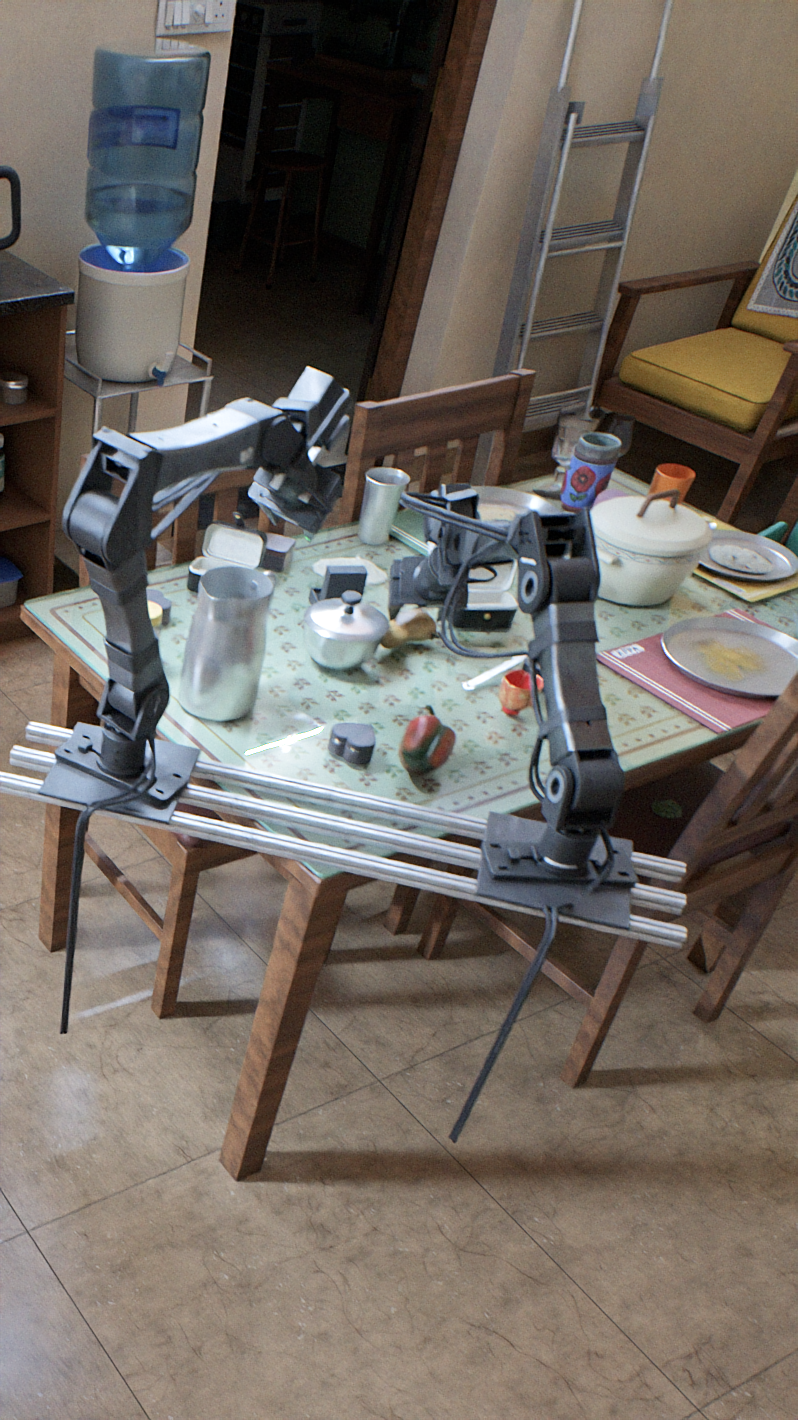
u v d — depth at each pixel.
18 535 3.433
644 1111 2.359
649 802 2.222
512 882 1.570
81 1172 2.236
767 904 2.307
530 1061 2.441
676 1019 2.528
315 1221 2.173
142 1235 2.146
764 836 2.199
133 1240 2.138
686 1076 2.422
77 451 3.590
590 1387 1.966
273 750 1.819
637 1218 2.190
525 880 1.569
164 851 2.265
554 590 1.509
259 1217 2.176
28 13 2.777
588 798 1.493
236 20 5.534
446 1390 1.958
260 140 5.744
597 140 3.561
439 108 3.610
